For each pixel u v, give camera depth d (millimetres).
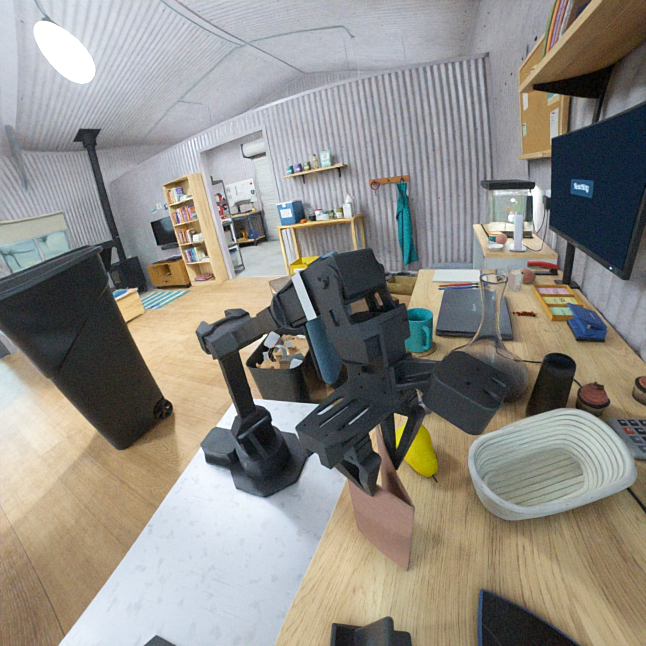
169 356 2546
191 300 4047
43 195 3754
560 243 1118
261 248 6977
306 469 671
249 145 6357
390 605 265
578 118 812
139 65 3085
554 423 391
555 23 645
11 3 2082
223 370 533
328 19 2910
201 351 2538
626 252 419
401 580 290
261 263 5411
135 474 1318
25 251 3635
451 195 2945
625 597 236
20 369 2846
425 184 3001
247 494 622
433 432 507
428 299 1035
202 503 604
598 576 248
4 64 2389
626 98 589
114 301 1379
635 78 570
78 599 793
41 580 862
